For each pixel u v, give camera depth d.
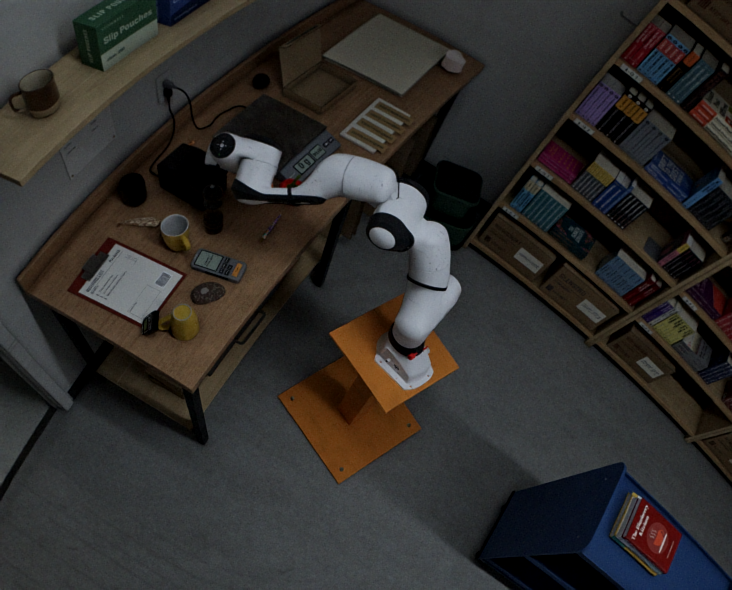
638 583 1.778
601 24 1.203
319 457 2.460
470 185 2.199
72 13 0.689
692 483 2.940
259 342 2.385
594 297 2.391
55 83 0.721
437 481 2.581
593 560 1.732
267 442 2.409
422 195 1.090
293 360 2.421
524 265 2.481
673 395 2.783
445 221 2.353
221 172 1.353
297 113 1.440
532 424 2.685
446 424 2.584
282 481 2.429
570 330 2.732
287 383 2.419
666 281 1.985
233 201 1.472
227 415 2.368
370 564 2.523
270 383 2.403
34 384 1.888
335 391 2.454
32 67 0.742
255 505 2.407
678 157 1.572
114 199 1.390
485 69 1.688
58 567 2.228
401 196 1.063
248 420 2.388
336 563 2.490
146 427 2.293
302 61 1.396
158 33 0.819
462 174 2.189
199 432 2.131
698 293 1.940
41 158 0.793
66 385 2.071
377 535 2.526
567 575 2.100
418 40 1.564
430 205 2.315
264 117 1.417
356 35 1.510
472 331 2.605
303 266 2.257
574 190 1.849
